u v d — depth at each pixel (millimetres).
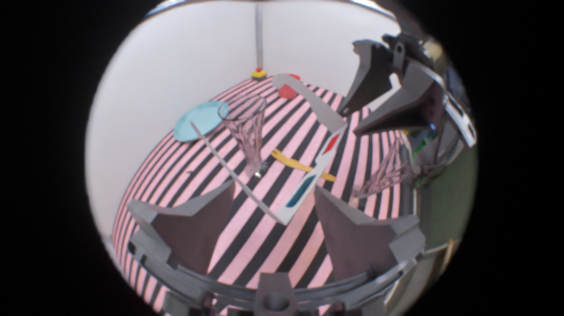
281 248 202
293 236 217
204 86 448
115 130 120
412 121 59
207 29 249
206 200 61
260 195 266
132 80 114
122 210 151
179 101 372
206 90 471
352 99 90
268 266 179
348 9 177
